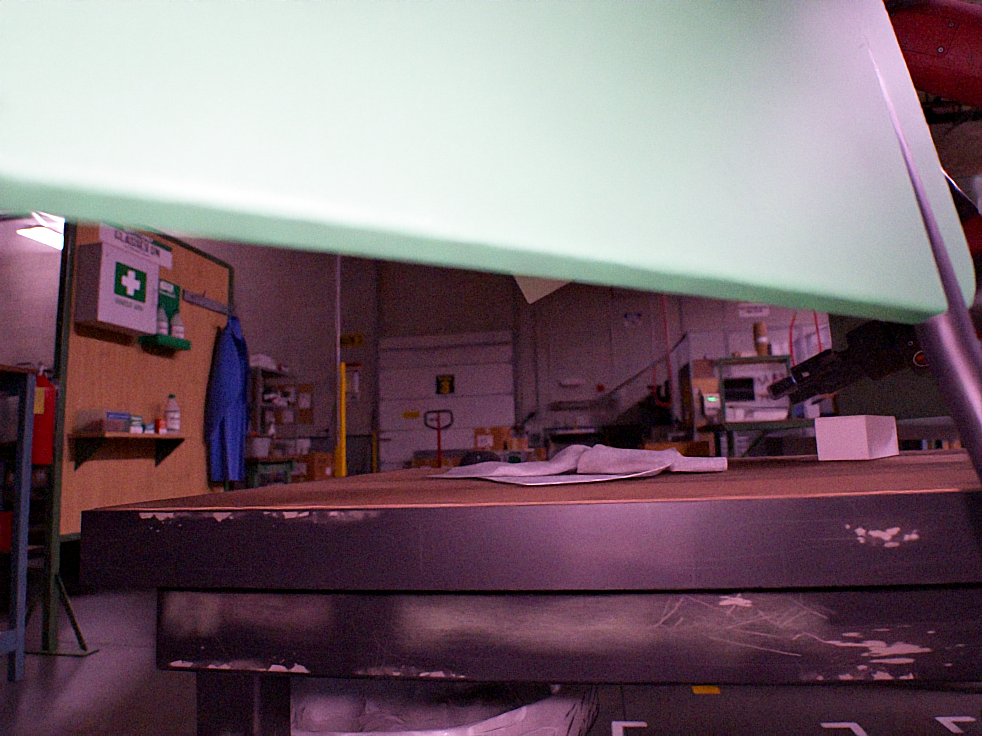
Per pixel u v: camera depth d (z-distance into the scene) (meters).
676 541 0.311
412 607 0.365
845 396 2.744
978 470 0.210
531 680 0.349
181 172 0.100
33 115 0.091
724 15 0.200
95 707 1.798
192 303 3.375
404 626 0.364
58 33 0.096
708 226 0.163
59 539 2.407
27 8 0.095
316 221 0.112
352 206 0.114
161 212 0.103
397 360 10.908
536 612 0.354
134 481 2.860
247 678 0.377
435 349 10.826
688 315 10.305
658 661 0.340
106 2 0.101
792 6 0.227
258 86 0.111
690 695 1.788
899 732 1.476
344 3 0.126
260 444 3.939
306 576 0.338
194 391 3.352
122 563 0.357
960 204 0.810
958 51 0.665
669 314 10.355
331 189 0.113
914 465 0.513
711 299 10.280
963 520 0.291
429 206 0.122
